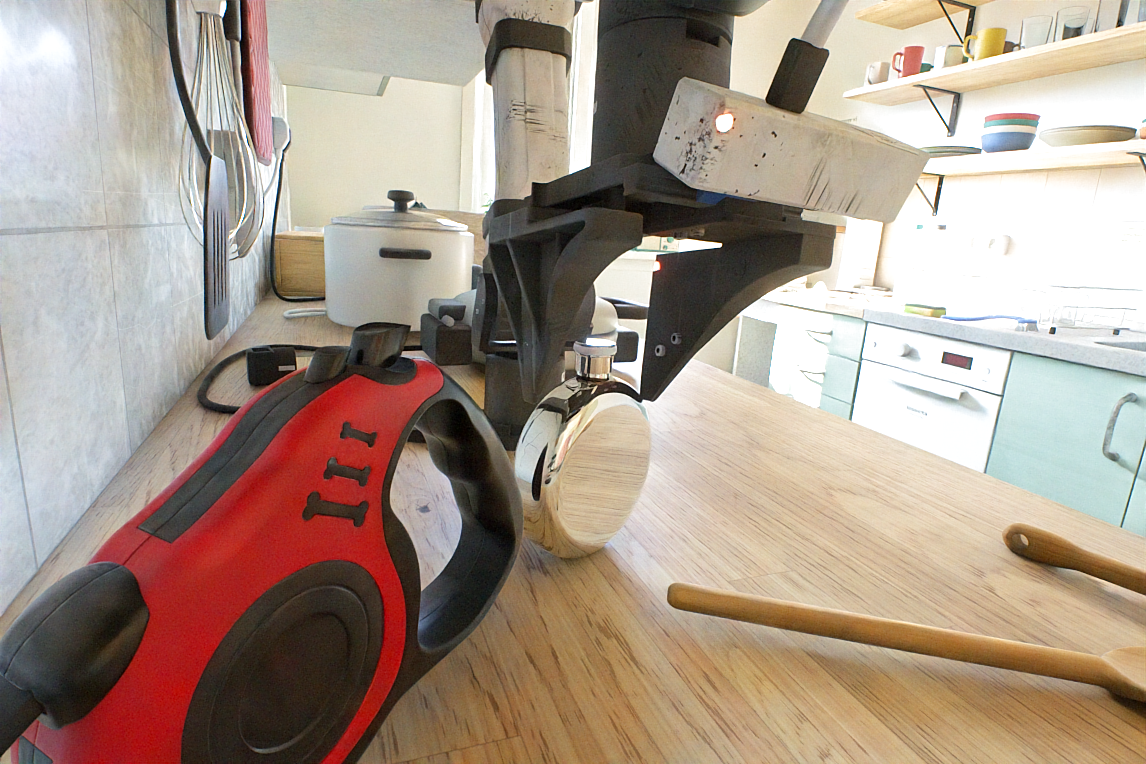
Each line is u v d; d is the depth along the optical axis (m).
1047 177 1.915
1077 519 0.409
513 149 0.435
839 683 0.240
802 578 0.316
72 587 0.121
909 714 0.226
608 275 2.749
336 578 0.161
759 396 0.690
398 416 0.173
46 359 0.293
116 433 0.386
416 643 0.198
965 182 2.169
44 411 0.289
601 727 0.212
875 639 0.255
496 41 0.441
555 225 0.223
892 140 0.199
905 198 0.210
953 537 0.372
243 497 0.137
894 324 1.750
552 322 0.257
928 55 2.299
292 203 2.251
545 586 0.294
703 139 0.170
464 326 0.681
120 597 0.119
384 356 0.178
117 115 0.399
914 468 0.489
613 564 0.318
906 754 0.207
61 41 0.315
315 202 2.276
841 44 2.692
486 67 0.474
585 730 0.210
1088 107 1.810
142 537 0.131
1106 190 1.765
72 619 0.115
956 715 0.226
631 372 0.770
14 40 0.267
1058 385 1.366
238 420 0.154
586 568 0.313
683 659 0.249
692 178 0.175
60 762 0.113
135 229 0.433
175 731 0.126
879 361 1.824
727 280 0.279
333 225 0.888
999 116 1.851
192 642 0.126
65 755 0.113
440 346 0.674
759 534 0.361
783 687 0.236
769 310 2.311
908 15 2.239
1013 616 0.292
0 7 0.255
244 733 0.143
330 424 0.152
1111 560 0.318
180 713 0.126
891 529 0.378
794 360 2.163
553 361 0.276
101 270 0.367
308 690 0.160
